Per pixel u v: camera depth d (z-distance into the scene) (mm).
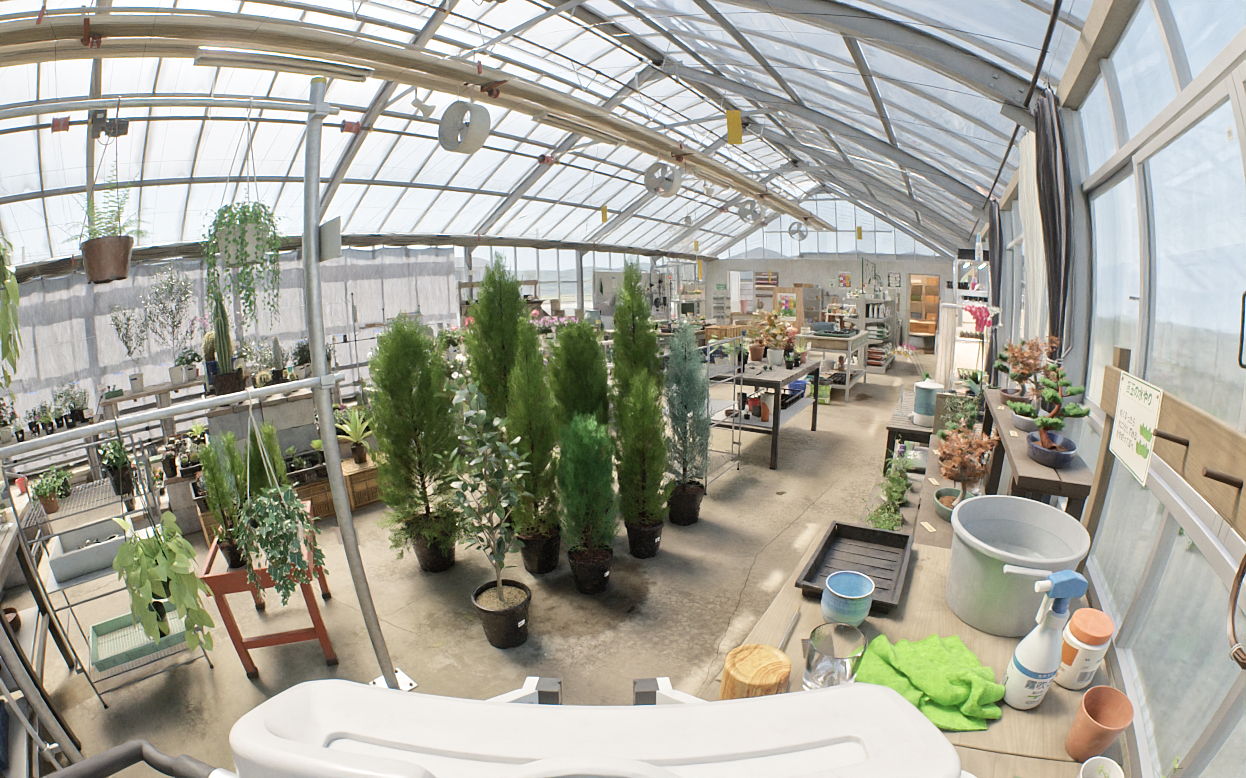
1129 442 514
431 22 3623
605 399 2617
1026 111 1452
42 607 1032
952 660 590
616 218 9895
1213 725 249
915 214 7979
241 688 1372
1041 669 440
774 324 4261
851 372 6691
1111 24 640
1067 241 1252
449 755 106
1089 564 1151
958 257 4168
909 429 2222
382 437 2181
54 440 658
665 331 7093
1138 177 814
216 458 1419
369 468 3180
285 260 5487
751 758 106
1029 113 1448
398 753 103
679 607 2097
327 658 1608
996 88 1507
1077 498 837
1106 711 348
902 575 820
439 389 2225
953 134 2929
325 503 2958
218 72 2869
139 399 4115
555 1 3937
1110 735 295
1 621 623
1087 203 1381
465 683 1612
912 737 96
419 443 2255
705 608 2076
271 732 85
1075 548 622
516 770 86
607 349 8469
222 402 1035
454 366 4244
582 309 10194
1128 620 737
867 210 11902
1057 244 1329
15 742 437
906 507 1814
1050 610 458
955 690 505
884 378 7412
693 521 2906
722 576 2327
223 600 1374
